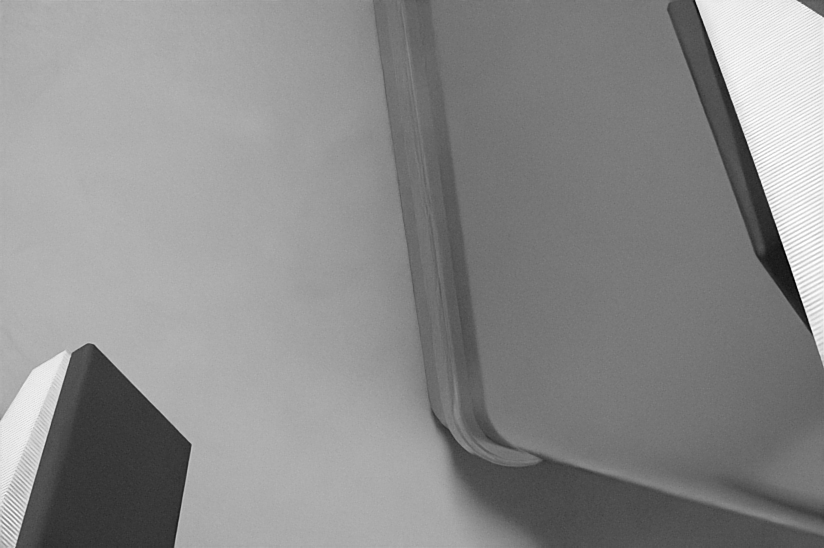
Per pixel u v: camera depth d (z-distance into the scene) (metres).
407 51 0.228
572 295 0.206
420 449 0.250
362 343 0.246
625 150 0.190
